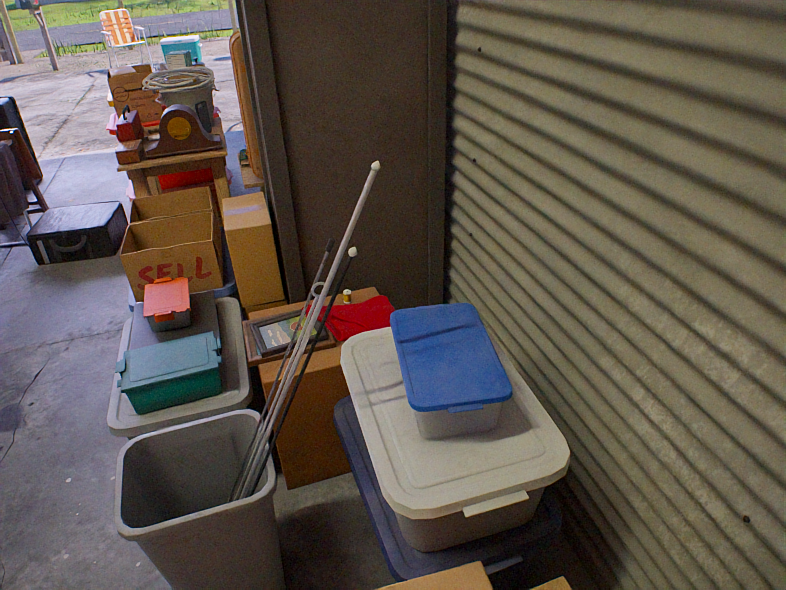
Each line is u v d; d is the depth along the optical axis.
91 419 2.142
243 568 1.347
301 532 1.705
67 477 1.900
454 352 1.223
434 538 1.146
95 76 8.470
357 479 1.391
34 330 2.669
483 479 1.087
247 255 1.963
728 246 0.902
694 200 0.940
